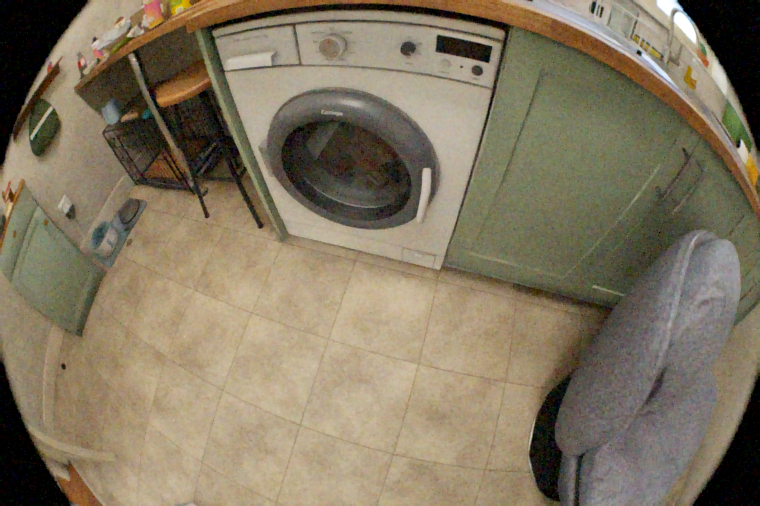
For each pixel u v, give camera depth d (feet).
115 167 3.927
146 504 1.904
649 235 1.808
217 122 3.432
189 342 3.134
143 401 2.693
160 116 2.791
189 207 4.159
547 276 2.804
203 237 3.868
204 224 3.980
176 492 2.149
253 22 1.347
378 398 2.901
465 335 3.207
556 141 1.558
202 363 3.019
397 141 1.886
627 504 0.898
